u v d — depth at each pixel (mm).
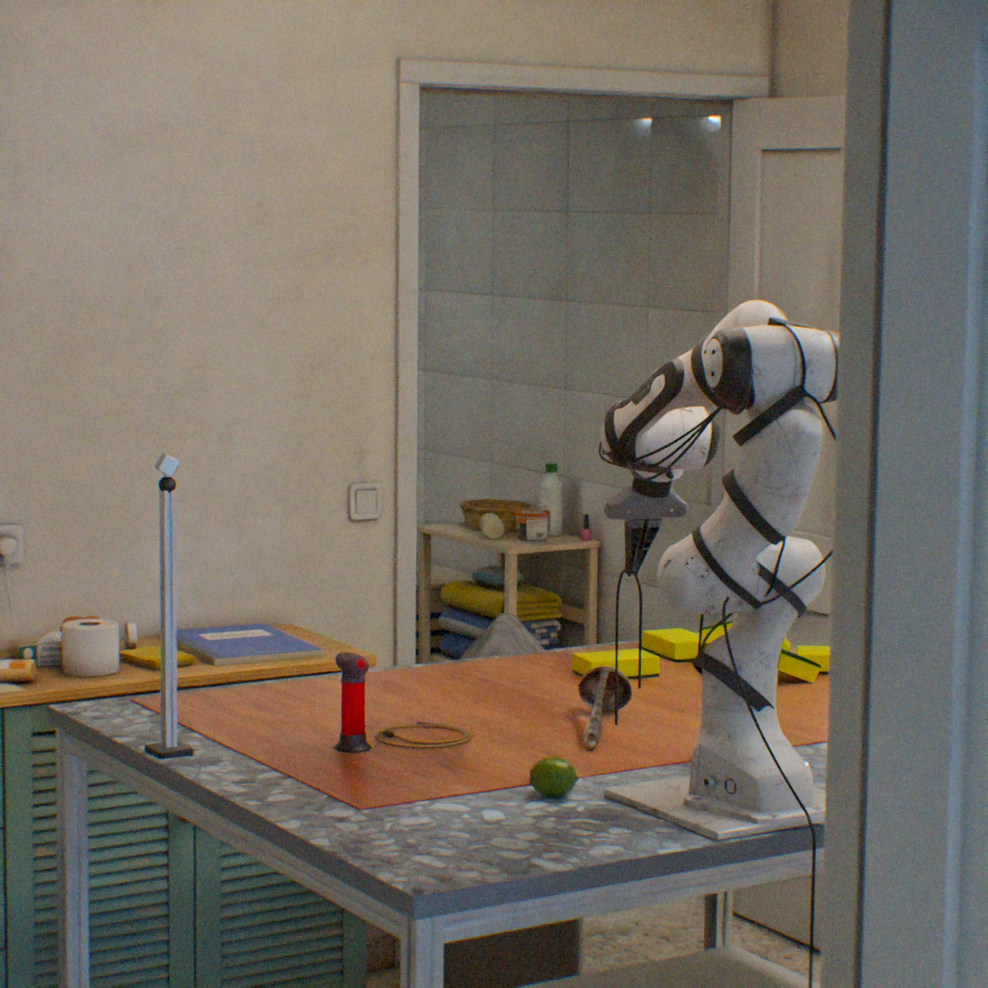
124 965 4602
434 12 5188
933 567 1887
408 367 5241
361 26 5096
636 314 6244
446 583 6723
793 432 3178
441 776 3565
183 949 4661
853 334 2008
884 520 1937
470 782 3530
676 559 3317
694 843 3220
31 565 4835
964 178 1830
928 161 1865
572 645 6608
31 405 4795
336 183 5108
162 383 4943
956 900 1902
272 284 5053
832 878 2094
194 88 4905
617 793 3439
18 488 4801
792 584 3330
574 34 5390
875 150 1970
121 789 4552
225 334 5008
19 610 4832
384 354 5220
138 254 4881
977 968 1889
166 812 4619
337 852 3156
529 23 5322
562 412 6584
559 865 3106
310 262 5096
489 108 6827
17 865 4452
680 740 3822
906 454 1908
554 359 6604
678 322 6082
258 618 5128
